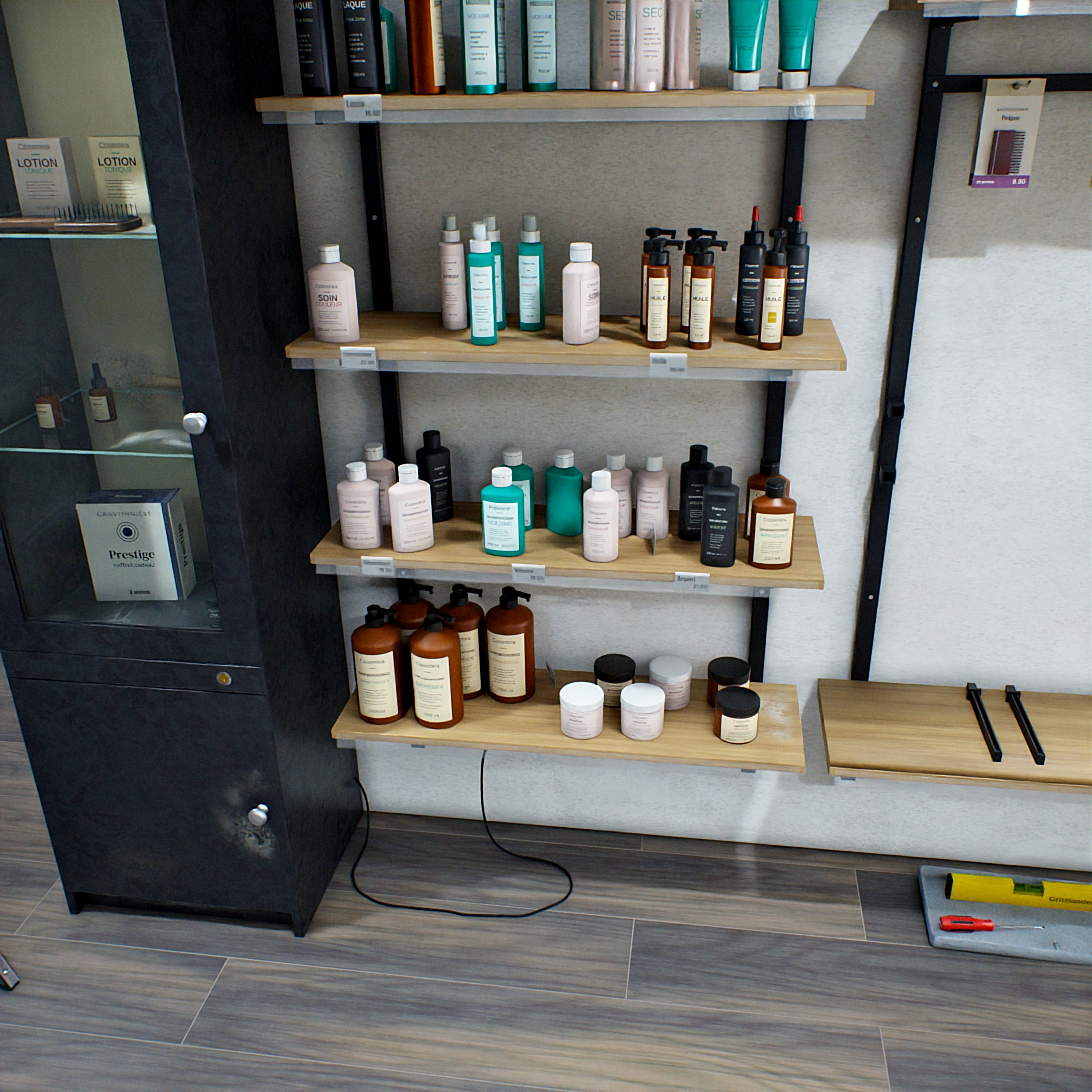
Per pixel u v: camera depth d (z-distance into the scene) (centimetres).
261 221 172.6
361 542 183.5
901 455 189.7
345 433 203.7
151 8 140.2
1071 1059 180.0
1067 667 202.0
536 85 157.7
